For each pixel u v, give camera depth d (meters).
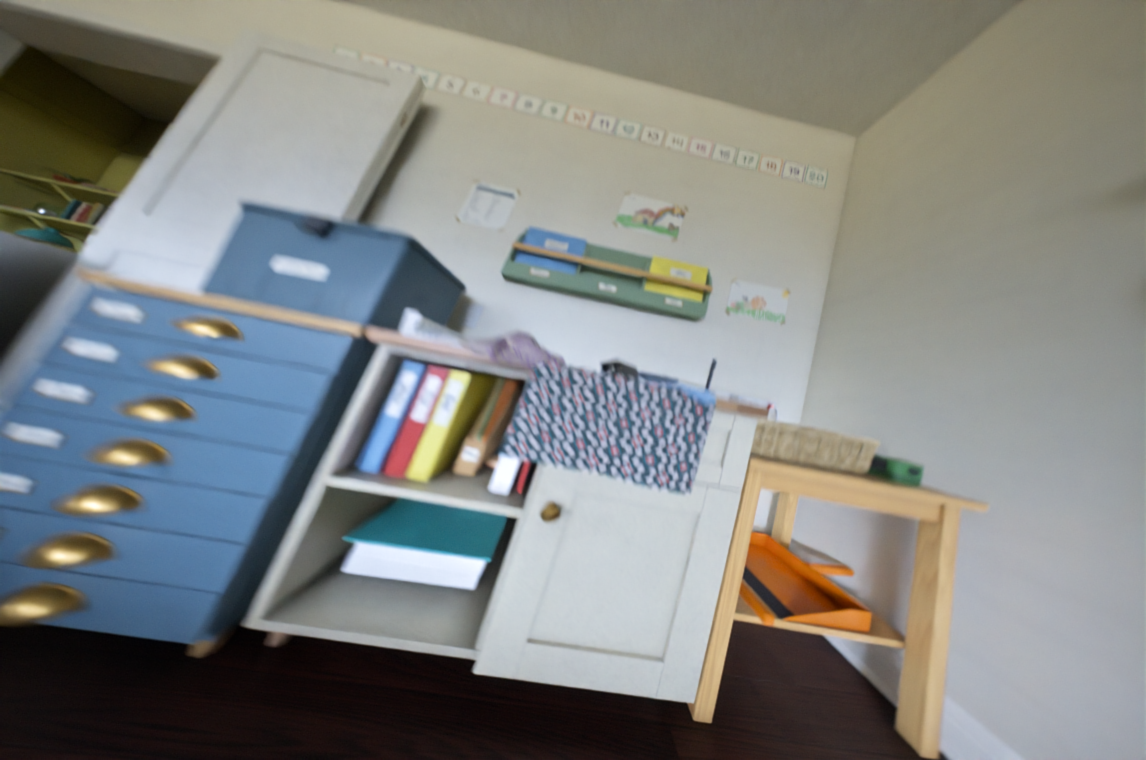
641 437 0.393
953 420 0.543
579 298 0.872
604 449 0.394
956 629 0.456
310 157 0.766
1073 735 0.345
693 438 0.401
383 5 0.944
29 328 0.635
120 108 1.688
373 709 0.338
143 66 0.974
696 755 0.356
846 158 1.046
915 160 0.802
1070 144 0.519
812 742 0.397
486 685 0.387
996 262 0.561
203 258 0.694
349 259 0.474
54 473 0.344
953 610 0.465
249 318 0.391
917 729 0.417
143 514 0.346
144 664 0.338
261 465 0.365
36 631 0.349
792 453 0.484
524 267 0.807
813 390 0.866
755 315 0.914
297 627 0.366
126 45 0.905
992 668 0.413
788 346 0.909
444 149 0.909
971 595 0.453
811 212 0.996
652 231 0.928
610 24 0.877
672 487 0.385
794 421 0.873
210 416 0.368
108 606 0.329
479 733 0.336
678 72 0.969
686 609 0.392
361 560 0.467
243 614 0.380
